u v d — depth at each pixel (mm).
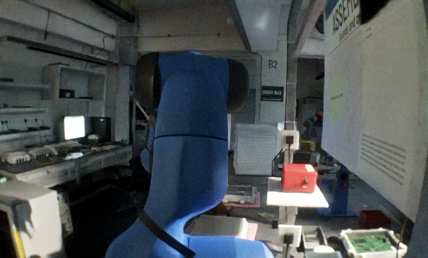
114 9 2772
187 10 4632
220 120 408
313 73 9569
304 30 761
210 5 4532
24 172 1993
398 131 210
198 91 400
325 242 1142
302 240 1226
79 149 3361
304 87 9652
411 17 173
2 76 2361
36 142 3004
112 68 4770
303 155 2880
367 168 286
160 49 4748
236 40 4546
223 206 1517
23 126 2801
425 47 157
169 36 4651
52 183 2410
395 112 218
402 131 202
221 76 497
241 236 1157
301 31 811
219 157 395
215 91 415
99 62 3681
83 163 2968
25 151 2533
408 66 188
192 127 383
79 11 3532
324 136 557
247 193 1899
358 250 1004
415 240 110
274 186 1215
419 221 110
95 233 2870
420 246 103
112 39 4612
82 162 2948
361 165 308
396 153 212
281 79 4354
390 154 225
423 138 165
